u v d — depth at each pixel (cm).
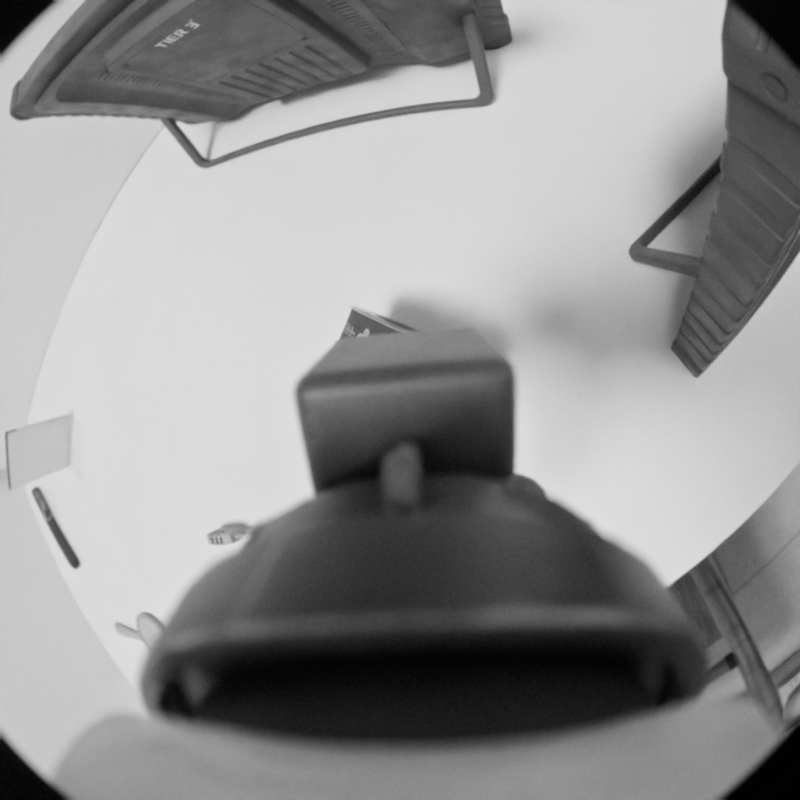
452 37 22.9
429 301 31.8
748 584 80.3
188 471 42.7
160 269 42.5
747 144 5.8
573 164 26.8
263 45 20.0
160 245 42.4
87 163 37.5
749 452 23.4
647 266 25.7
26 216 35.0
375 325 22.8
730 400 23.9
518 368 29.9
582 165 26.5
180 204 41.0
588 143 26.0
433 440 5.6
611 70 23.9
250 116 36.9
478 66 24.3
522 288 29.3
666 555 26.3
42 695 39.8
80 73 14.7
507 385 5.3
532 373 29.6
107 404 48.4
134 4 10.7
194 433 41.7
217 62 20.8
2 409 55.2
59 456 52.2
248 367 38.3
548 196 27.8
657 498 26.6
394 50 26.0
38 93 14.7
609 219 26.3
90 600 60.4
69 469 55.8
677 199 23.4
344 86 32.8
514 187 28.7
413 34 21.6
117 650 59.5
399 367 5.5
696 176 22.9
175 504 44.2
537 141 27.5
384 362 5.8
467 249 30.5
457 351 6.0
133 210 44.7
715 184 22.3
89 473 52.5
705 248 12.0
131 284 44.9
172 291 41.8
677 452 25.9
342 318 34.5
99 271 48.1
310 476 6.0
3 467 65.1
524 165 28.2
